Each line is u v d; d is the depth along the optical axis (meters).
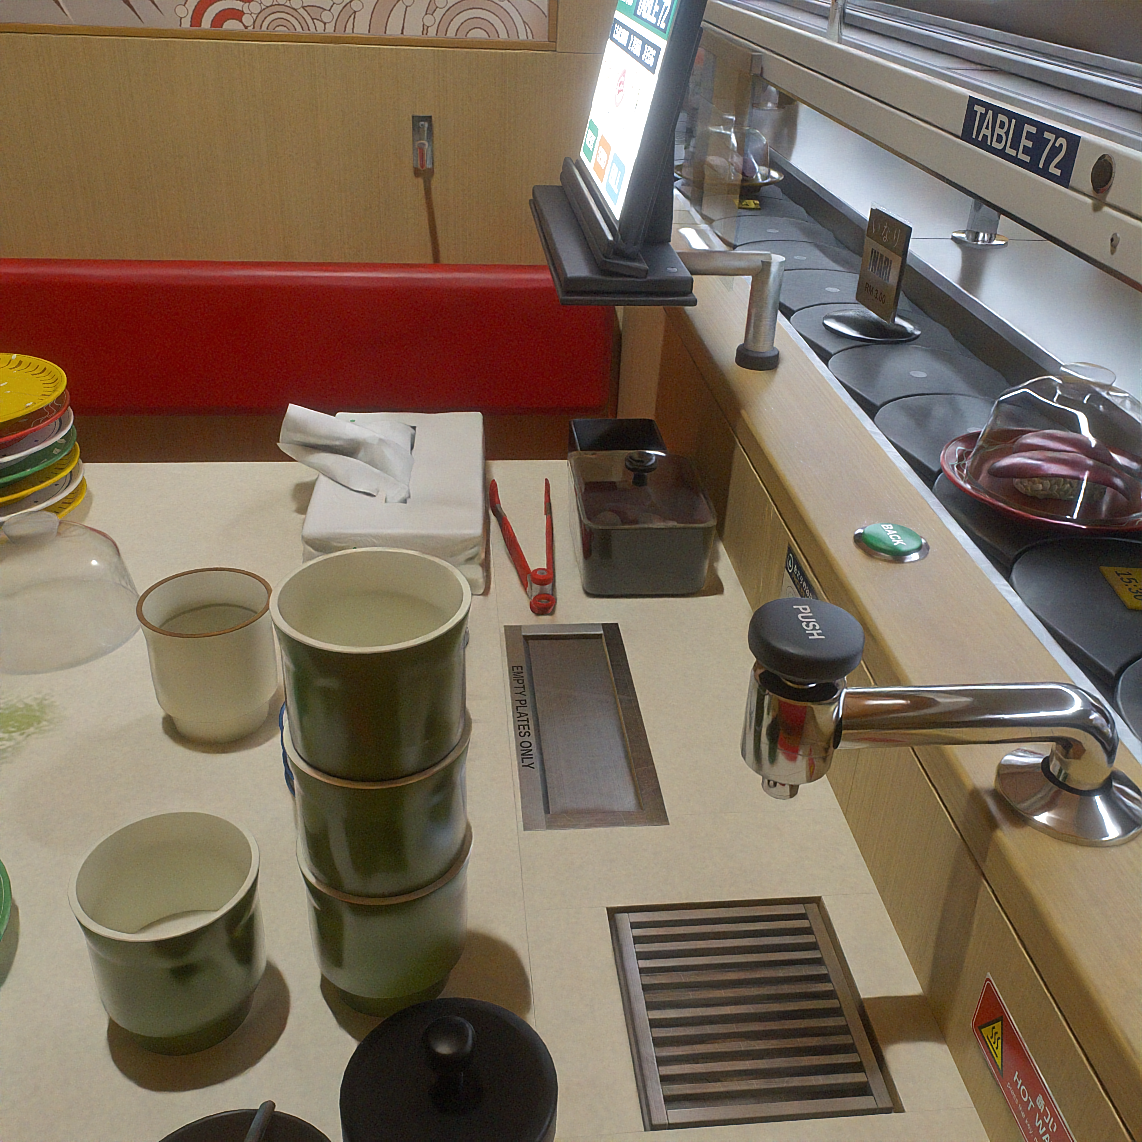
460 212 1.284
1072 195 0.501
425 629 0.464
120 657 0.728
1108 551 0.696
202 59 1.179
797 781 0.431
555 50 1.220
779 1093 0.485
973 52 0.938
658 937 0.553
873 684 0.583
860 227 1.316
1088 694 0.447
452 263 1.312
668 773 0.653
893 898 0.561
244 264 1.251
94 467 0.963
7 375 0.863
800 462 0.754
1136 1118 0.364
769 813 0.628
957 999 0.492
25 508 0.834
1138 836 0.456
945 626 0.586
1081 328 0.976
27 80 1.172
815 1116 0.475
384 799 0.428
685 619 0.796
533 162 1.265
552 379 1.339
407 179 1.260
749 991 0.525
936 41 1.007
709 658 0.755
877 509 0.699
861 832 0.603
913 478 0.754
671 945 0.546
